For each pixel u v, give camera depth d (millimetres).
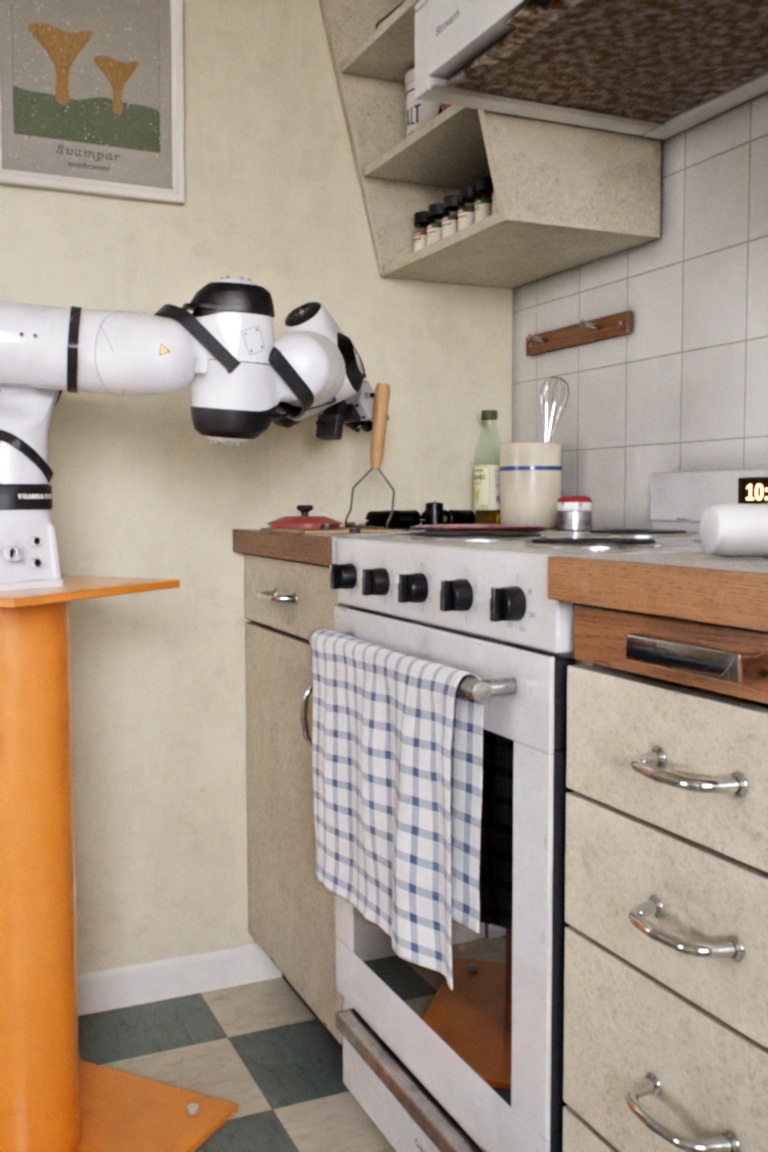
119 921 2040
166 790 2061
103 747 2007
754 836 856
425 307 2220
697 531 1730
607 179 1796
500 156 1712
